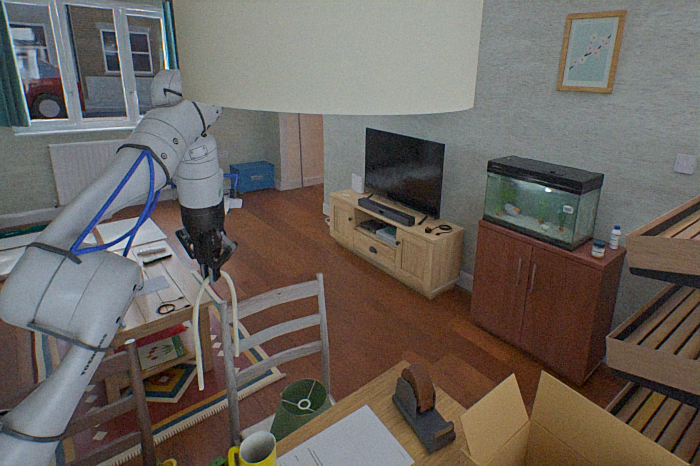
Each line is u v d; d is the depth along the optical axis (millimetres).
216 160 702
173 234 4177
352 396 1188
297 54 297
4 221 4186
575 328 2303
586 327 2254
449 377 2396
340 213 3909
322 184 6088
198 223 714
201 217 711
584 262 2207
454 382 2363
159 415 2074
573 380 2402
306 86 302
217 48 315
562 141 2585
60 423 411
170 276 2509
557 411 919
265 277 3413
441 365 2488
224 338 1378
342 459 1001
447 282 3248
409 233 3184
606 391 2354
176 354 2289
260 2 292
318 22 290
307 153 5877
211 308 2953
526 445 975
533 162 2594
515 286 2560
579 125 2493
